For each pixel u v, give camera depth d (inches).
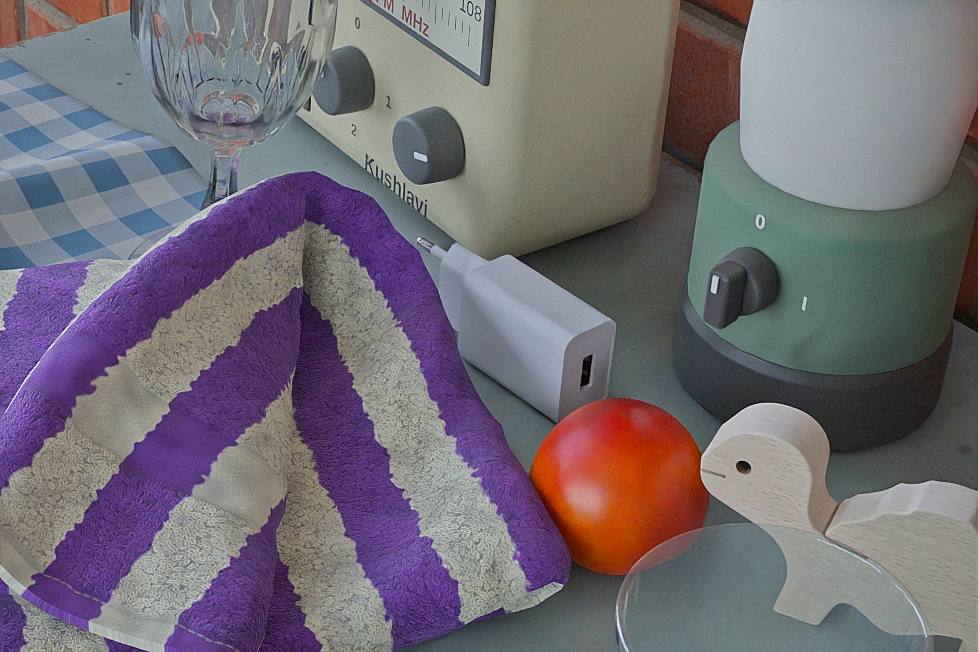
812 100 25.26
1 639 22.10
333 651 23.06
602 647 24.26
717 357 27.58
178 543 23.10
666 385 28.83
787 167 26.04
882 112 25.07
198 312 25.51
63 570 22.62
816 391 27.01
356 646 23.14
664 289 30.93
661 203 33.07
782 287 26.44
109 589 22.54
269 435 24.80
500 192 29.67
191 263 25.43
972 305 30.80
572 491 24.42
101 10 48.48
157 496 23.53
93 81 35.28
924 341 27.17
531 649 24.15
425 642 24.13
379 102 31.29
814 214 25.99
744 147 26.83
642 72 30.06
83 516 23.14
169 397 24.47
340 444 25.78
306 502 25.00
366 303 27.72
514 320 27.63
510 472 24.80
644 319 30.20
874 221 25.93
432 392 26.19
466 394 26.41
